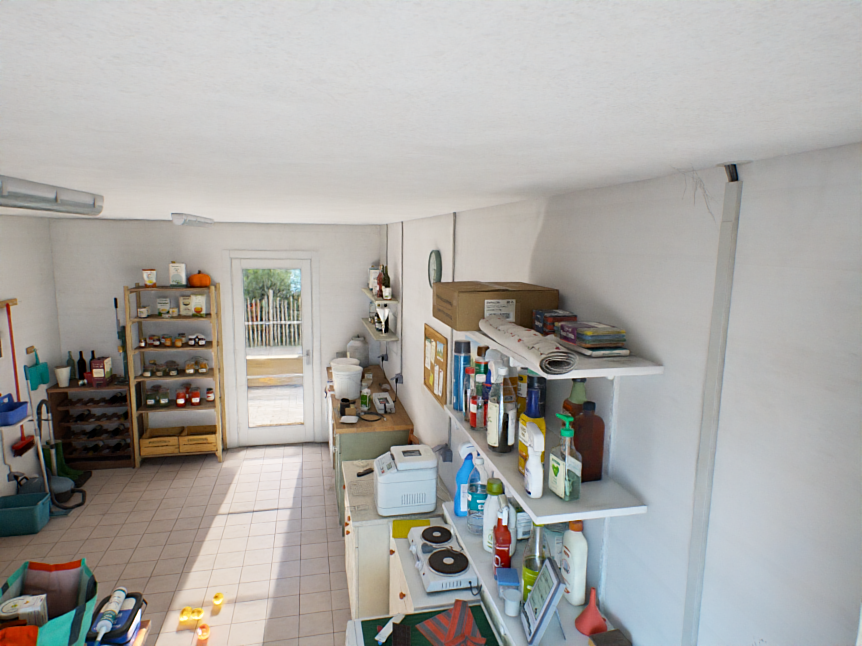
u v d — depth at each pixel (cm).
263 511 475.2
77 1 36.4
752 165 101.3
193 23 39.8
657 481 130.8
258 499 496.7
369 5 36.2
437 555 249.2
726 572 109.7
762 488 100.5
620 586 147.5
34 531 434.8
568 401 155.0
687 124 71.0
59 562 398.4
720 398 109.8
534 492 134.9
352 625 215.3
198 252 577.6
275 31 41.0
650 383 132.6
